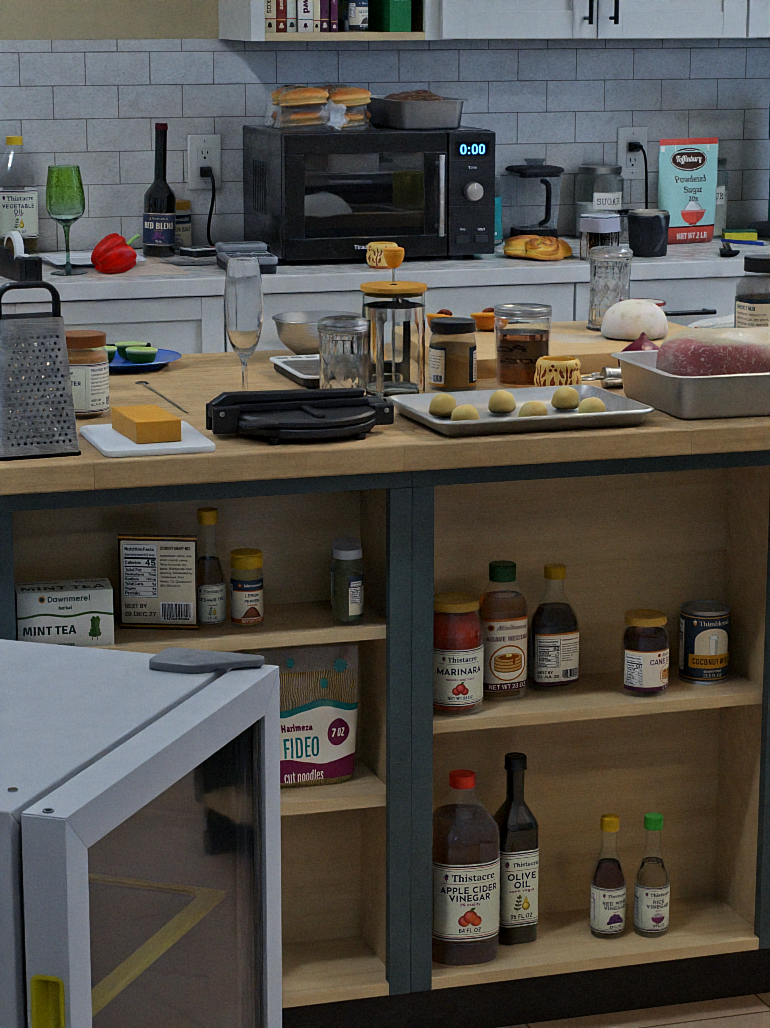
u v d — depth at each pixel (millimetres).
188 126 5685
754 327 3580
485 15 5504
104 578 3310
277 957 2450
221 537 3444
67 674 2363
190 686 2323
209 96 5685
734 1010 3665
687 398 3407
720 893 3780
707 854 3784
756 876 3617
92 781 2043
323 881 3600
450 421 3269
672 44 5997
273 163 5374
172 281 5104
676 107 6035
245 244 5303
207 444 3185
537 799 3677
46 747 2135
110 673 2367
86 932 2007
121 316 5105
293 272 5228
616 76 5971
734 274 5481
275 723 2397
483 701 3515
